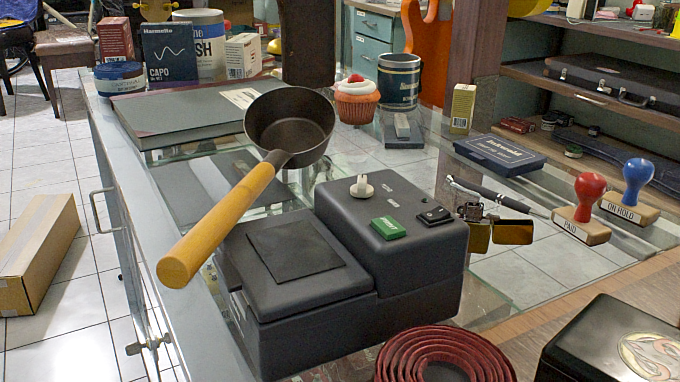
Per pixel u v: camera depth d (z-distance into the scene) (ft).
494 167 2.238
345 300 1.180
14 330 5.513
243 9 13.253
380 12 9.074
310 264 1.224
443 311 1.352
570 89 8.536
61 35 11.590
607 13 8.636
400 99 2.842
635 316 1.151
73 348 5.299
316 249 1.281
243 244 1.305
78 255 6.784
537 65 9.996
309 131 2.376
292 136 2.359
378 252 1.179
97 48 15.987
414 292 1.270
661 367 1.015
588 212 1.754
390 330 1.286
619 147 9.591
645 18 8.359
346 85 2.697
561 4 9.077
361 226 1.254
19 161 9.406
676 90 7.427
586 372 1.015
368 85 2.699
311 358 1.200
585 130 10.373
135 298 4.639
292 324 1.128
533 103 11.322
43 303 5.916
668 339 1.085
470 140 2.439
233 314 1.325
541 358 1.084
